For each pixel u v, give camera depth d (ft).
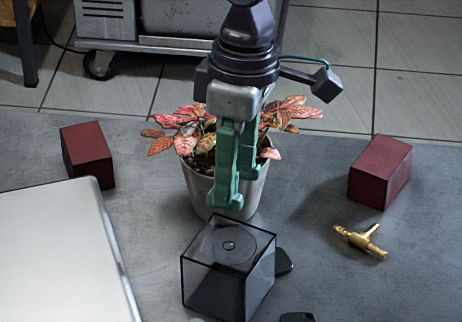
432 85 9.765
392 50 10.187
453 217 4.183
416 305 3.836
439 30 10.449
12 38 10.200
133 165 4.420
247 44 3.242
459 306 3.831
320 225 4.151
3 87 9.743
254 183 4.000
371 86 9.750
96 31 9.418
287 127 3.891
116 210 4.215
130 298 3.527
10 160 4.444
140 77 9.854
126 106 9.525
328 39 10.325
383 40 10.314
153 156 4.463
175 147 3.865
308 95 9.647
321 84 3.342
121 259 3.680
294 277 3.943
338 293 3.882
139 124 4.624
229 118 3.313
